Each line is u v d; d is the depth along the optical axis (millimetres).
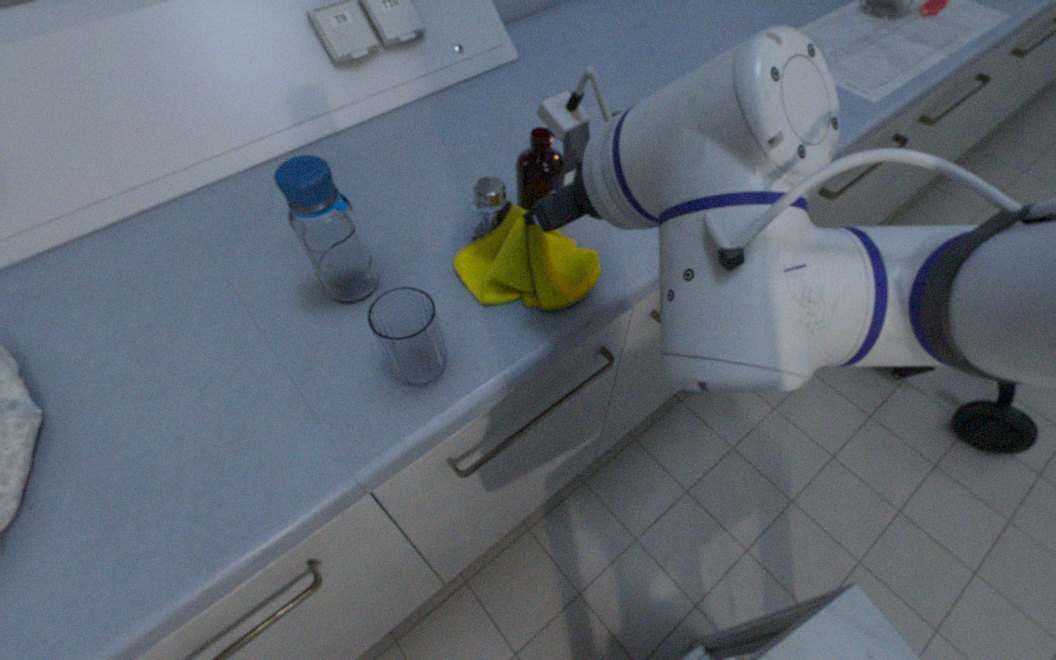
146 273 661
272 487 500
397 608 995
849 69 959
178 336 604
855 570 1286
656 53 992
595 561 1297
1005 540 1329
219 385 566
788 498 1390
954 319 278
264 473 508
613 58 981
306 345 597
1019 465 1445
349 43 819
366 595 833
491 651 1184
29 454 505
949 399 1566
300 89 809
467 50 928
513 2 1045
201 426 537
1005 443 1399
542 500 1195
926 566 1292
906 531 1341
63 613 437
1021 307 240
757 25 1060
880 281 319
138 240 695
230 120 769
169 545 469
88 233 700
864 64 969
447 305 632
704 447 1474
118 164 711
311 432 534
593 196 434
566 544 1320
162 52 731
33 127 672
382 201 742
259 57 784
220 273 661
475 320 618
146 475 507
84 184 695
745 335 318
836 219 1297
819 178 290
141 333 606
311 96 817
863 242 330
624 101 895
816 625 590
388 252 683
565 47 1005
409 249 687
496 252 658
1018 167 2221
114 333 606
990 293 256
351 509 607
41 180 676
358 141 826
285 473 508
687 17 1080
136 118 719
